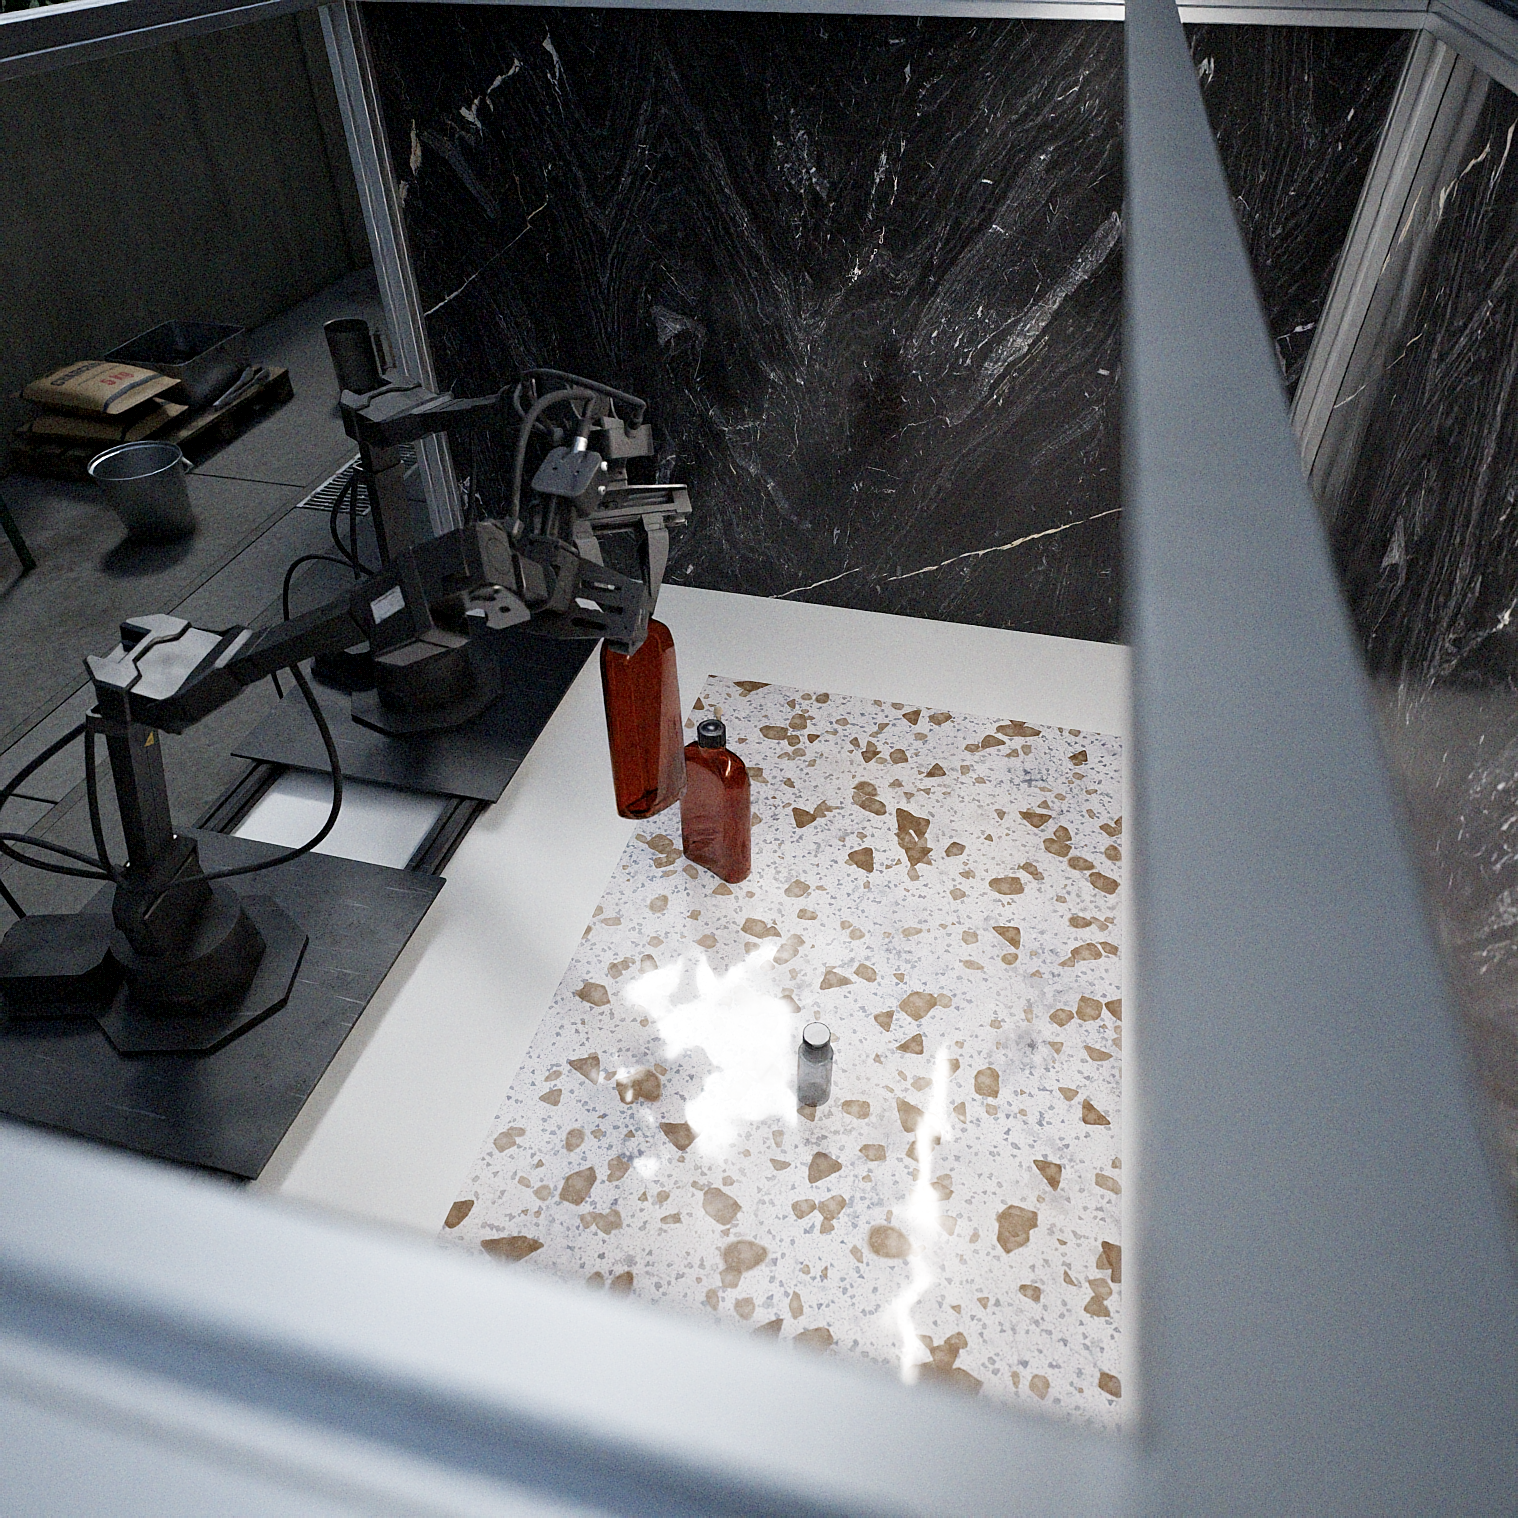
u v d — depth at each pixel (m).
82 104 3.815
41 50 0.957
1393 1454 0.095
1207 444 0.248
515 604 0.780
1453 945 0.798
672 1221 0.987
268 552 3.353
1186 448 0.247
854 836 1.358
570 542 0.838
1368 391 1.212
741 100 1.326
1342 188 1.230
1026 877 1.304
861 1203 0.998
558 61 1.350
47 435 3.671
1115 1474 0.108
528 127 1.409
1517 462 0.822
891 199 1.354
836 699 1.570
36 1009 1.115
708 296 1.489
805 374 1.525
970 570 1.654
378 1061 1.118
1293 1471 0.094
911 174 1.331
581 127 1.392
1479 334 0.932
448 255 1.546
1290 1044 0.127
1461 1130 0.119
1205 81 1.199
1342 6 1.106
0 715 2.745
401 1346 0.118
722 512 1.699
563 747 1.495
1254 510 0.225
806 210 1.388
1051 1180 1.014
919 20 1.230
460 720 1.468
